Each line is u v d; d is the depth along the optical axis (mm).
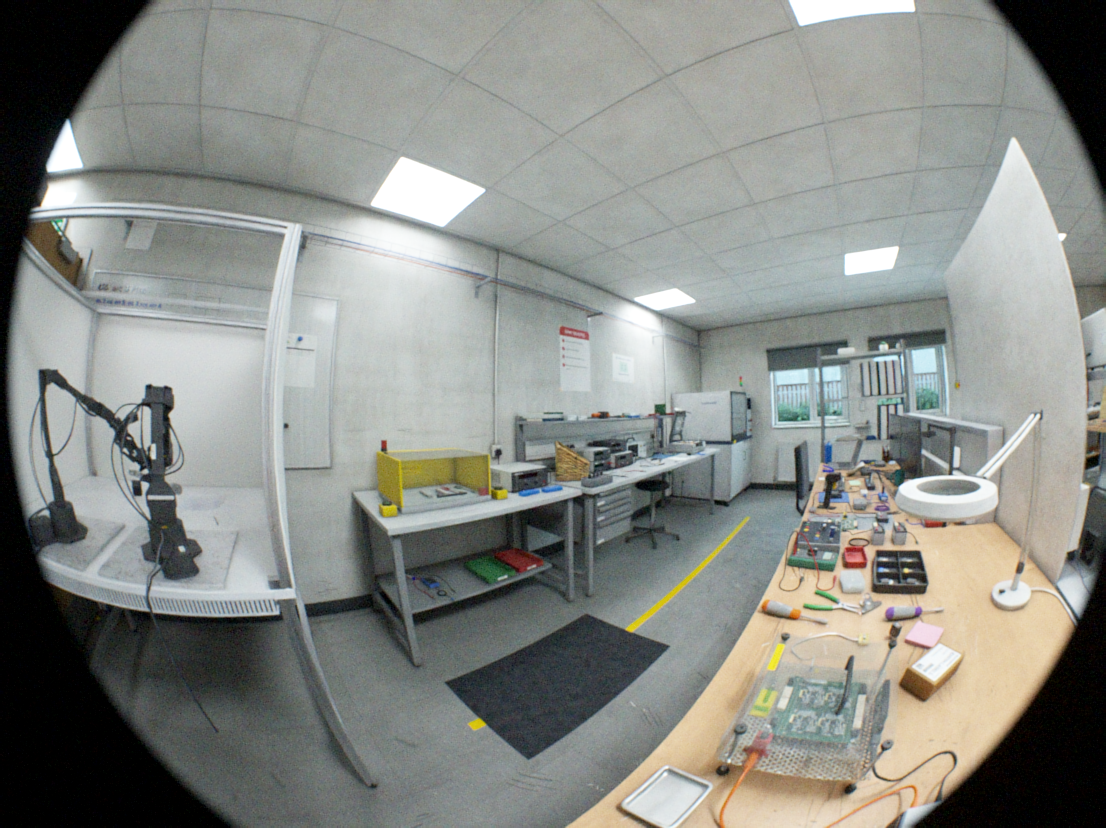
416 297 2146
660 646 1437
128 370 680
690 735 298
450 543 2160
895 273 2493
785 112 1077
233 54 434
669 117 1260
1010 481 429
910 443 1224
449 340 2318
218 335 1111
